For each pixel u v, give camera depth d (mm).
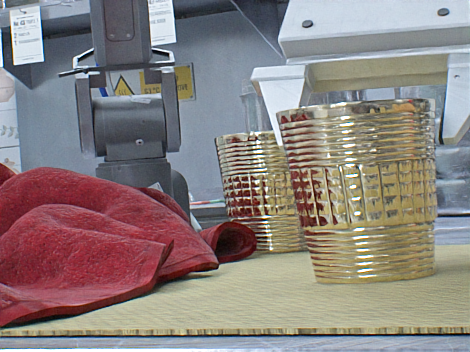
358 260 484
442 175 1105
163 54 944
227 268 630
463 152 1080
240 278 558
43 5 2337
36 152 2692
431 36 558
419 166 492
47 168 669
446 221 1025
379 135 485
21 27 2336
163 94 927
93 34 911
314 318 379
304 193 501
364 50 575
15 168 2760
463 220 1020
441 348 314
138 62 914
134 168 915
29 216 569
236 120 2461
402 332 341
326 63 582
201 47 2517
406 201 486
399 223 485
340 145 486
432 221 501
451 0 567
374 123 484
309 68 582
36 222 561
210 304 448
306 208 501
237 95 2466
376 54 572
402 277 484
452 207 1091
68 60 2675
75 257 539
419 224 490
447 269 521
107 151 924
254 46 2458
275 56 2433
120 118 923
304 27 584
